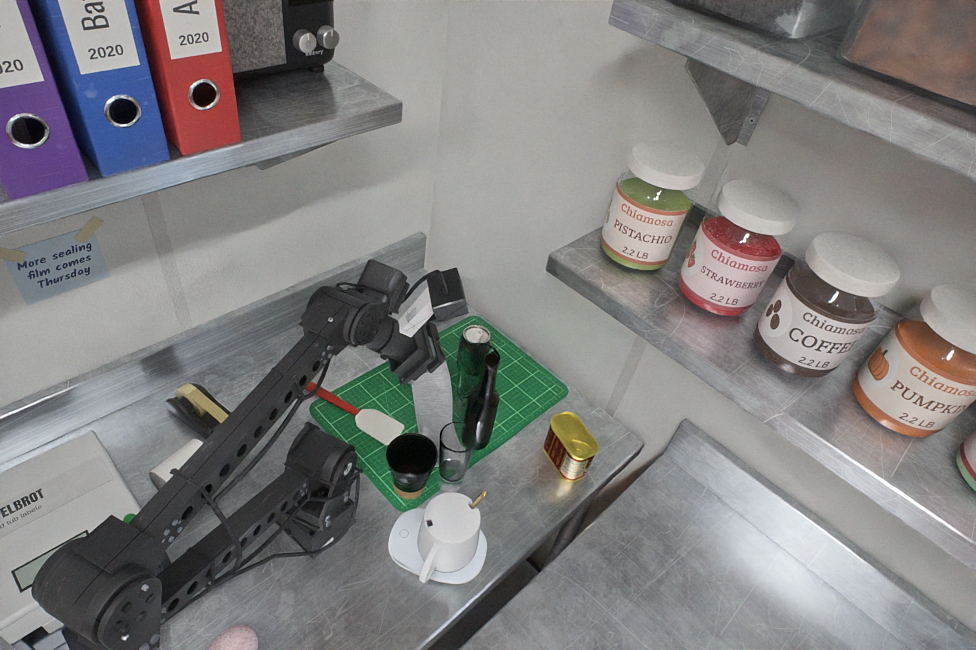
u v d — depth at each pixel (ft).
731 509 3.675
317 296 2.608
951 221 2.336
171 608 2.129
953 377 2.004
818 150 2.577
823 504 3.296
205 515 3.221
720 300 2.541
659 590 3.244
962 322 1.962
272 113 2.476
